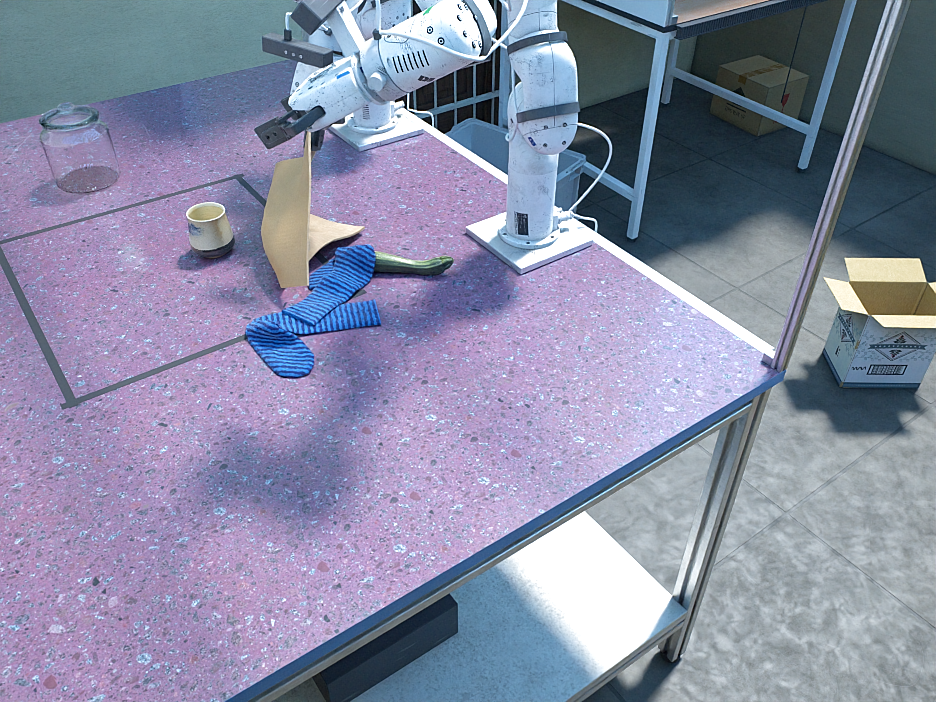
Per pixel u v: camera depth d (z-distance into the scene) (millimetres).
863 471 2426
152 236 1671
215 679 941
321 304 1473
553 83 1351
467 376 1351
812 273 1239
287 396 1309
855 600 2087
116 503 1137
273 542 1090
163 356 1381
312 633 988
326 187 1838
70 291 1521
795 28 4178
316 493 1155
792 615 2051
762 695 1889
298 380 1338
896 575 2146
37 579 1041
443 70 953
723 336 1441
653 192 3718
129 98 2203
